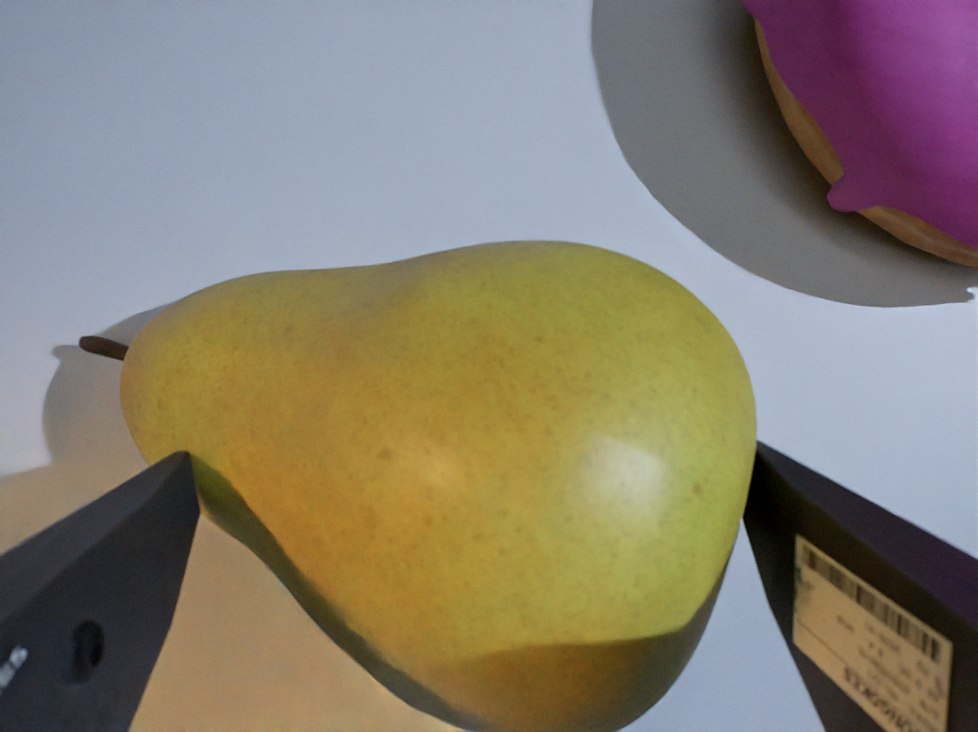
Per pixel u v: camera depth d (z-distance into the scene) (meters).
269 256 0.141
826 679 0.088
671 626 0.080
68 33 0.141
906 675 0.074
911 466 0.143
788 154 0.144
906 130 0.111
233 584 0.140
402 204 0.142
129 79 0.141
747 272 0.143
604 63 0.143
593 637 0.077
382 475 0.080
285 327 0.099
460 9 0.143
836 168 0.129
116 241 0.141
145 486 0.091
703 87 0.143
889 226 0.132
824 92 0.116
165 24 0.141
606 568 0.076
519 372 0.079
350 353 0.089
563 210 0.143
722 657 0.142
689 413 0.081
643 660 0.080
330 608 0.089
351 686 0.140
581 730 0.086
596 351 0.081
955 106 0.108
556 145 0.143
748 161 0.143
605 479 0.076
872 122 0.113
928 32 0.107
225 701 0.140
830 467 0.143
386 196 0.142
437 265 0.095
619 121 0.143
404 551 0.078
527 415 0.077
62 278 0.140
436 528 0.076
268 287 0.107
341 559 0.084
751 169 0.143
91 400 0.140
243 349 0.099
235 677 0.140
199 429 0.100
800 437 0.143
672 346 0.084
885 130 0.113
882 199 0.120
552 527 0.074
